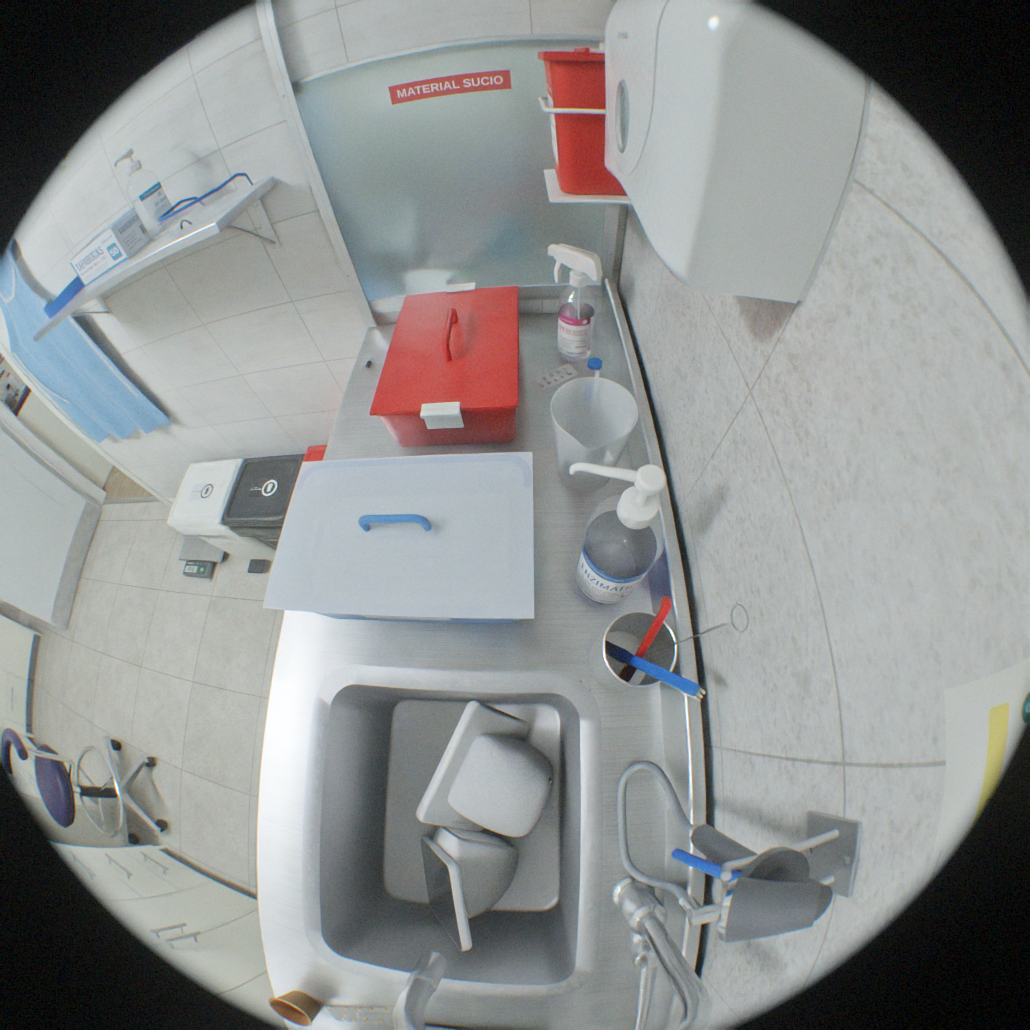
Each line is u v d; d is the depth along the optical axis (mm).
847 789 157
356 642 527
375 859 517
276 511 1171
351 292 803
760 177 149
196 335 858
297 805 419
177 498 1235
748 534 323
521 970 320
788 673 248
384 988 280
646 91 158
